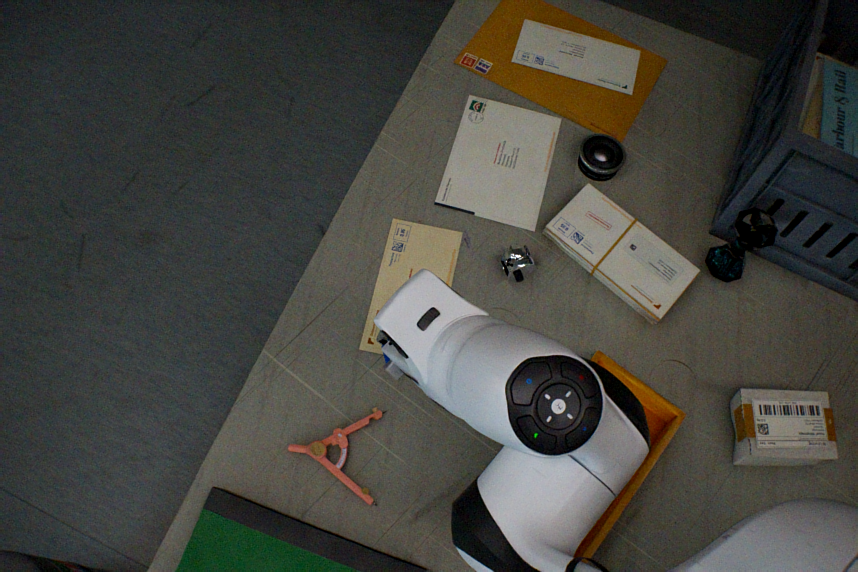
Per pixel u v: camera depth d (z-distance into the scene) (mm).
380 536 978
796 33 1159
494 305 1121
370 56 2305
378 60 2299
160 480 1752
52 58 2276
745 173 1139
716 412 1062
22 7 2368
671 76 1319
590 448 527
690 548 980
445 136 1244
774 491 1015
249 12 2370
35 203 2055
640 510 1001
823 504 400
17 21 2341
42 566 1132
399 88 2255
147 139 2154
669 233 1182
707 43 1357
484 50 1323
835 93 1104
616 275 1116
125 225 2034
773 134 1049
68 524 1698
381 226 1170
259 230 2040
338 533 977
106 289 1952
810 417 1004
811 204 1021
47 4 2375
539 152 1235
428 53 1318
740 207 1094
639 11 2432
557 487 553
